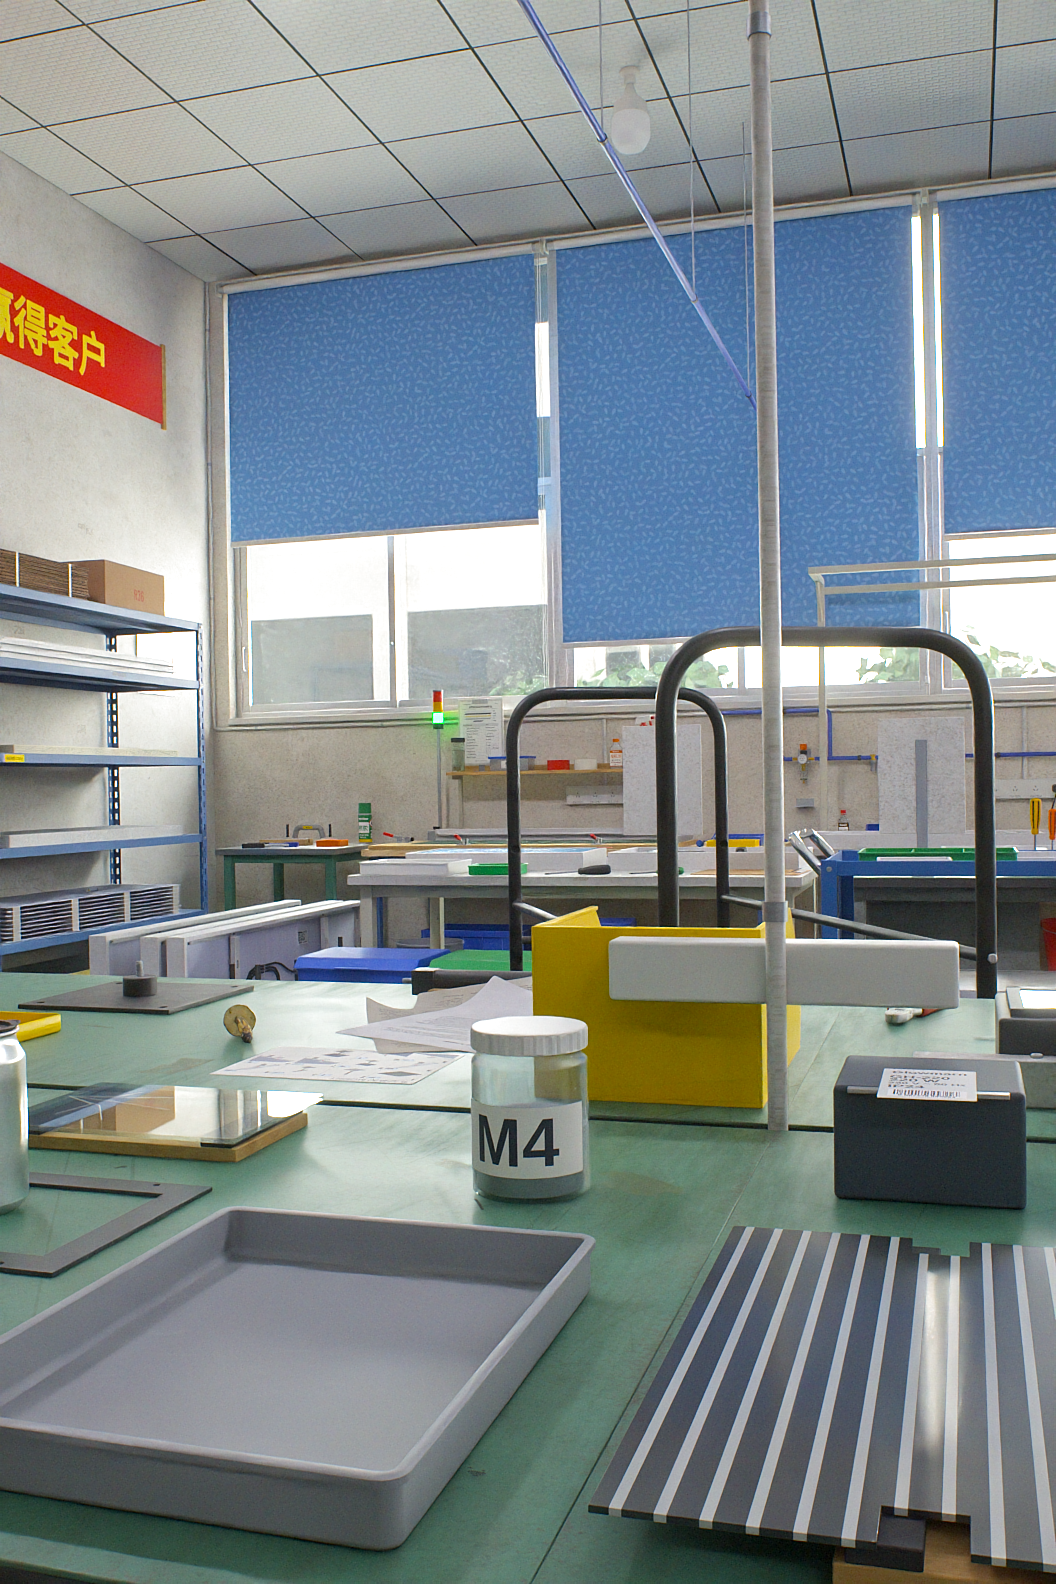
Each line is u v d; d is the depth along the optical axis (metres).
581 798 6.810
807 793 6.531
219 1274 0.791
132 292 6.739
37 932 5.268
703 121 5.666
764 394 1.113
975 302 6.227
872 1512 0.487
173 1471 0.527
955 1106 0.904
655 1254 0.825
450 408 6.956
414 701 7.218
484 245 6.840
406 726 7.108
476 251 6.863
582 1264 0.746
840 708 6.462
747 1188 0.956
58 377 6.155
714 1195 0.942
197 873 7.256
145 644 6.808
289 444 7.214
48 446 6.104
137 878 6.728
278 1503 0.514
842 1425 0.554
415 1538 0.515
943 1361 0.613
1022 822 6.256
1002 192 6.159
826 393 6.424
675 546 6.638
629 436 6.695
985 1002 1.726
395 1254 0.799
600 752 6.816
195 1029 1.632
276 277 7.193
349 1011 1.746
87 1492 0.538
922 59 5.186
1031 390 6.165
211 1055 1.470
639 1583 0.483
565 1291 0.714
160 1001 1.812
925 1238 0.844
